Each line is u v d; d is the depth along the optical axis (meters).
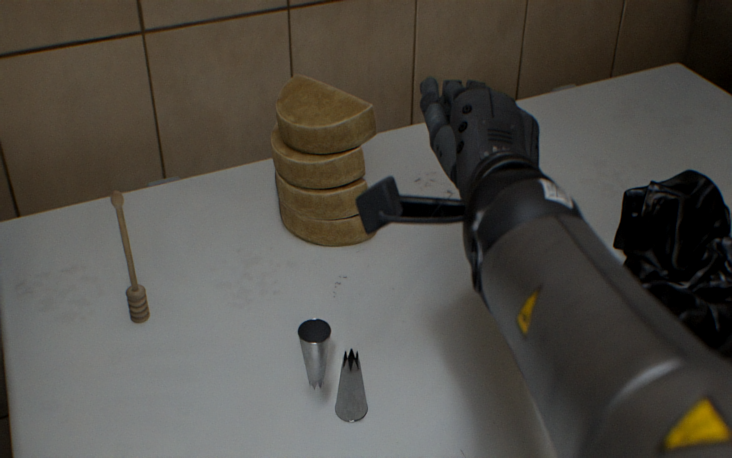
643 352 0.269
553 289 0.351
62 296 0.786
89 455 0.639
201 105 0.995
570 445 0.282
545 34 1.171
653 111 1.092
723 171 0.976
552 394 0.314
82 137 0.950
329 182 0.809
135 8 0.902
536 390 0.342
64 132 0.938
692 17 1.282
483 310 0.777
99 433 0.656
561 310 0.334
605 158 0.996
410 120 1.144
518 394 0.694
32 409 0.675
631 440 0.236
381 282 0.808
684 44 1.304
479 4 1.096
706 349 0.268
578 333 0.310
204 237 0.862
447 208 0.519
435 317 0.768
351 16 1.022
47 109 0.916
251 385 0.698
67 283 0.801
